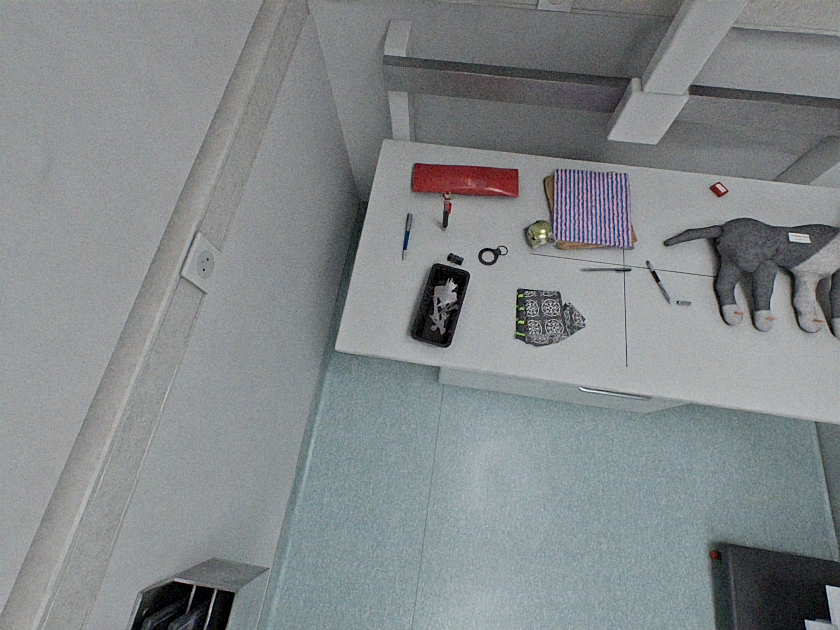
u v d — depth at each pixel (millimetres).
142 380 614
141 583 749
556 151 1493
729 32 1035
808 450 1655
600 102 1099
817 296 1035
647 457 1653
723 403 945
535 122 1386
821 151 1276
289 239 1204
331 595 1499
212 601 820
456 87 1122
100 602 655
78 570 544
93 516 557
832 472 1583
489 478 1633
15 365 473
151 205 647
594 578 1508
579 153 1486
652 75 948
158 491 761
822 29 956
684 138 1356
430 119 1442
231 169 772
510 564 1527
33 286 481
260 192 992
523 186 1164
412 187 1168
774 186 1154
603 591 1493
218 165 734
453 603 1486
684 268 1067
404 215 1135
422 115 1431
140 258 640
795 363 975
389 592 1500
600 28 1072
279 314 1206
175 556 845
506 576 1514
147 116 615
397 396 1752
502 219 1127
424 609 1481
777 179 1439
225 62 786
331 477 1641
